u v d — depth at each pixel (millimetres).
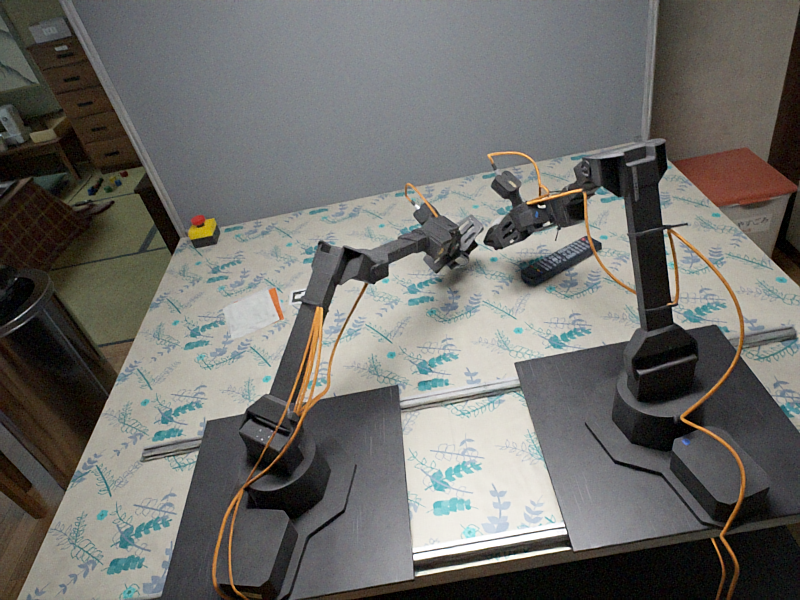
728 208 1996
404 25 1500
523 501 900
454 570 840
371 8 1469
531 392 1032
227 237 1753
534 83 1618
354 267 910
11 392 1791
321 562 855
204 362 1309
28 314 1739
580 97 1653
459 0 1474
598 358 1065
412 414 1078
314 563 855
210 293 1528
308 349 893
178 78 1534
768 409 916
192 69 1523
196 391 1238
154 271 3312
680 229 1368
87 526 1016
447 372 1145
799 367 1000
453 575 848
